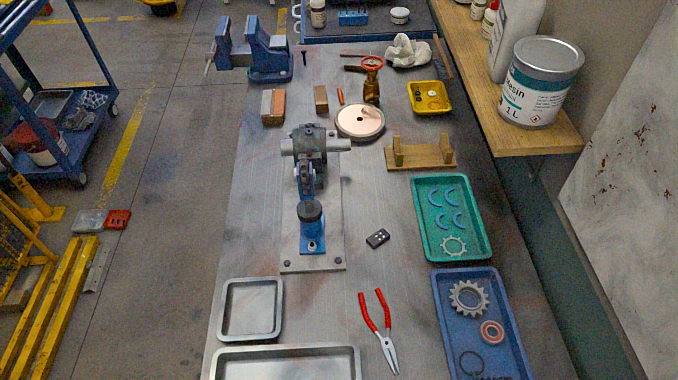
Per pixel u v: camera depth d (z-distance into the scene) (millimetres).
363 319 889
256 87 1433
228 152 2529
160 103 2857
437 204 1072
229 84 2978
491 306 898
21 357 1721
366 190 1121
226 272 971
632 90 610
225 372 823
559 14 823
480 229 995
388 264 973
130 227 2184
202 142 2592
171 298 1917
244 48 1442
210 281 1968
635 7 620
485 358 828
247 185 1144
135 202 2293
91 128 2474
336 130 1261
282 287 918
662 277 572
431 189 1114
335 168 1160
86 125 2449
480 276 936
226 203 2272
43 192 2359
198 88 2957
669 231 556
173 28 3515
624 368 687
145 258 2059
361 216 1065
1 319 1873
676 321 552
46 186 2388
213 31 3465
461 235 1017
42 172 2200
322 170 1128
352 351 822
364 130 1243
